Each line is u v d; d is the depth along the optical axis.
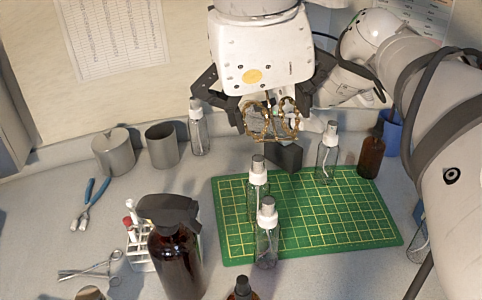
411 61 0.178
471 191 0.092
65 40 0.534
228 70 0.293
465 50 0.138
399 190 0.745
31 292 0.638
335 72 0.353
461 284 0.092
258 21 0.231
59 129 0.741
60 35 0.520
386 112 0.759
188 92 0.728
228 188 0.743
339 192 0.734
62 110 0.695
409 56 0.184
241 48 0.268
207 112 0.787
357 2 0.533
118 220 0.715
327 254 0.661
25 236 0.710
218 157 0.799
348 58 0.307
